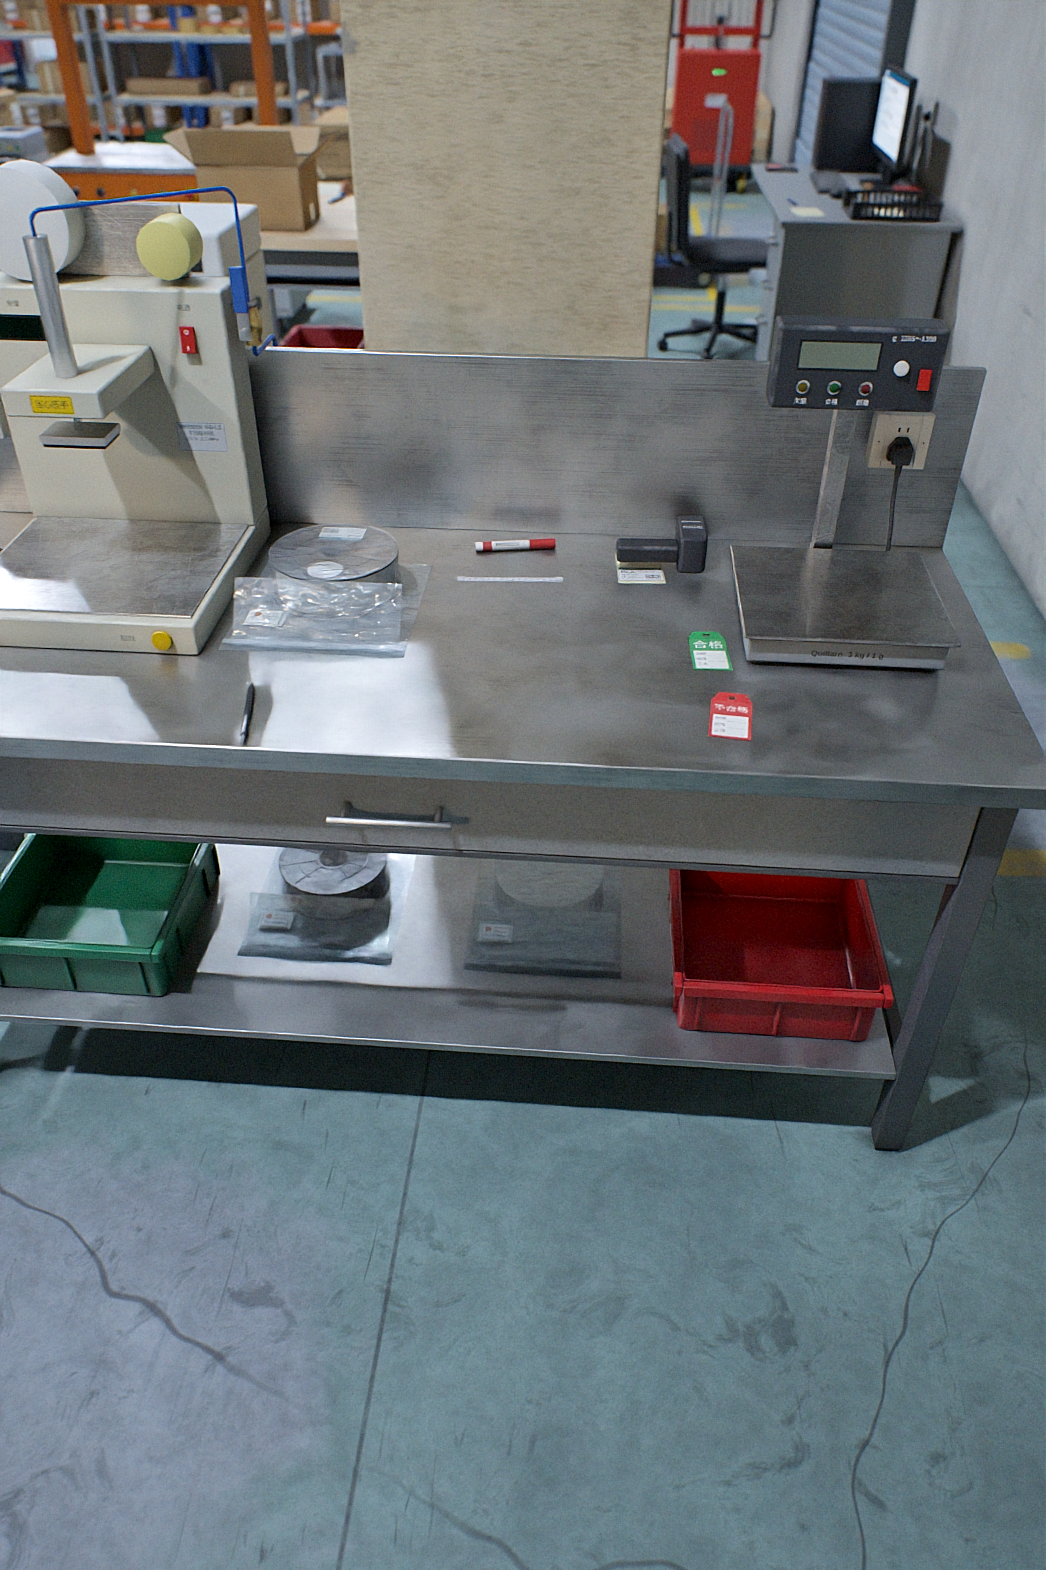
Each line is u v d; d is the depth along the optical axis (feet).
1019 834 8.478
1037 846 8.368
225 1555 4.714
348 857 6.890
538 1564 4.694
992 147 13.370
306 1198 6.034
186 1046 6.846
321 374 6.068
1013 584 11.695
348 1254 5.782
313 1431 5.103
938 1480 4.954
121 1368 5.321
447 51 8.172
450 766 4.777
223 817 5.196
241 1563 4.692
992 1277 5.699
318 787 5.046
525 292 9.120
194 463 5.986
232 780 5.060
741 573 5.704
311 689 5.175
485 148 8.525
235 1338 5.436
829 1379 5.296
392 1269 5.718
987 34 13.767
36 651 5.433
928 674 5.302
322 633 5.582
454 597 5.886
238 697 5.119
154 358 5.668
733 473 6.217
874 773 4.682
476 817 5.078
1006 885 8.027
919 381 5.346
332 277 12.282
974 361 13.627
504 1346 5.412
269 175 11.573
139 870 7.101
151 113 34.525
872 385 5.392
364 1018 6.176
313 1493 4.902
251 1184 6.100
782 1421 5.146
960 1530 4.800
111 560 5.815
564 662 5.374
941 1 15.848
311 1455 5.023
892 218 14.351
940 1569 4.686
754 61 26.731
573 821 5.048
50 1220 5.926
